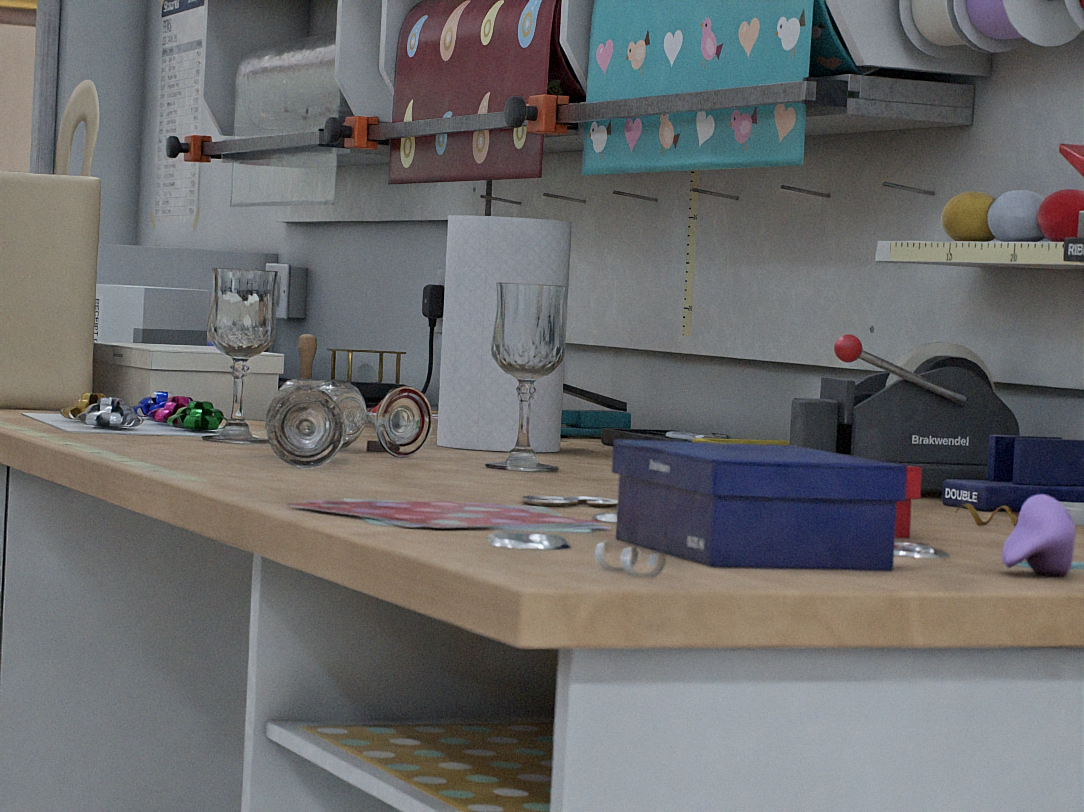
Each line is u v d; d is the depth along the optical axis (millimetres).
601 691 1526
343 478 2255
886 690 1597
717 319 3008
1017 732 1634
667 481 1725
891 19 2477
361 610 2067
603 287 3283
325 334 4270
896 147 2671
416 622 2085
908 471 1945
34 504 2817
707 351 3027
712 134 2689
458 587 1566
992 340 2505
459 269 2757
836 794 1588
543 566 1613
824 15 2526
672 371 3151
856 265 2735
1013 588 1629
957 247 2356
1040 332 2434
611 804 1533
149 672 2874
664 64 2795
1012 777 1634
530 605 1485
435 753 1935
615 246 3256
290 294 4349
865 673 1591
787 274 2865
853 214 2743
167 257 4426
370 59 3699
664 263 3133
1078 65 2394
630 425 3120
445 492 2159
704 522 1674
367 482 2224
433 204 3807
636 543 1784
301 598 2048
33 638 2824
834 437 2387
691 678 1548
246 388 3102
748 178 2952
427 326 3869
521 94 3135
